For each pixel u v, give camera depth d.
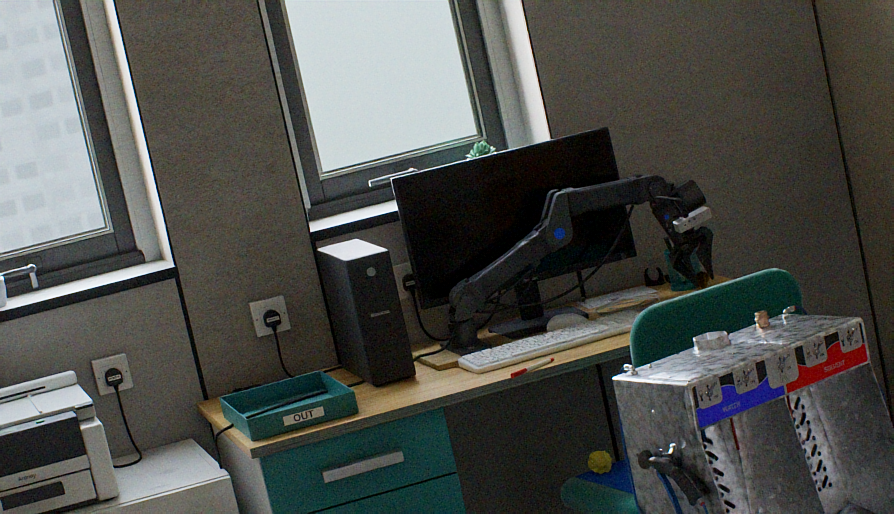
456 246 5.667
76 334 5.629
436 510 5.231
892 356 6.133
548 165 5.700
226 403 5.360
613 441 6.018
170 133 5.645
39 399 5.426
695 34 5.975
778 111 6.054
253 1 5.669
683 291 5.758
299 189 5.743
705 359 4.553
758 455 4.634
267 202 5.723
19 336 5.593
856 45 5.878
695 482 4.445
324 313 5.786
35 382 5.493
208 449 5.740
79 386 5.485
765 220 6.072
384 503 5.198
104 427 5.668
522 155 5.687
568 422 5.979
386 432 5.184
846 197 6.127
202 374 5.722
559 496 5.991
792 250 6.099
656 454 4.525
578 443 5.991
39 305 5.592
